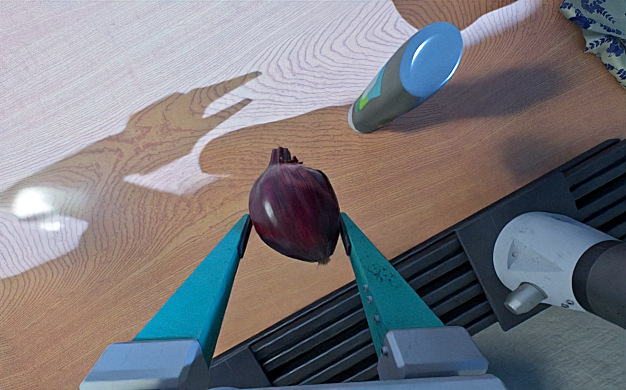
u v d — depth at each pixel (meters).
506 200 0.360
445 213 0.371
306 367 0.331
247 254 0.354
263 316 0.363
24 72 0.316
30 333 0.341
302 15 0.335
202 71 0.331
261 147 0.344
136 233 0.341
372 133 0.354
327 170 0.353
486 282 0.334
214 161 0.341
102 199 0.335
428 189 0.366
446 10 0.348
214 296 0.082
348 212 0.360
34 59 0.316
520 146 0.371
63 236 0.335
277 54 0.337
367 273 0.094
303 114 0.345
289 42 0.336
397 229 0.368
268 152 0.346
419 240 0.371
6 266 0.333
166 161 0.337
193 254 0.349
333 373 0.334
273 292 0.361
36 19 0.313
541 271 0.277
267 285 0.360
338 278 0.367
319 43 0.339
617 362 0.366
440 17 0.348
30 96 0.319
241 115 0.339
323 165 0.352
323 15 0.337
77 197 0.332
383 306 0.079
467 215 0.374
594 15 0.355
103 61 0.322
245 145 0.343
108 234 0.339
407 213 0.367
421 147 0.361
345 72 0.345
